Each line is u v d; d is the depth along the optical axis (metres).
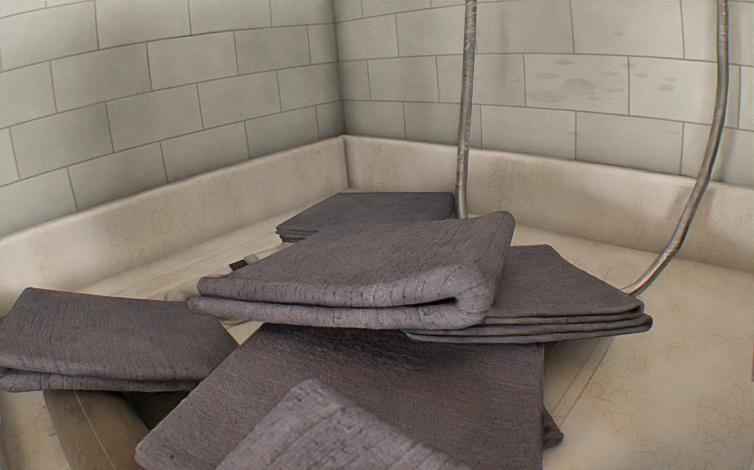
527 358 0.257
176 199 0.610
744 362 0.243
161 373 0.250
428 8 0.645
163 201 0.596
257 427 0.157
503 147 0.621
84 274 0.517
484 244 0.271
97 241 0.529
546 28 0.520
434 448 0.147
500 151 0.614
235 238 0.657
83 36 0.498
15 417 0.259
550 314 0.267
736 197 0.365
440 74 0.666
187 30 0.610
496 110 0.613
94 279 0.529
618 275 0.431
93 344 0.257
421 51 0.679
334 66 0.821
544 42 0.528
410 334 0.258
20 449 0.224
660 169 0.455
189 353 0.289
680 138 0.426
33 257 0.461
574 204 0.534
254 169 0.699
